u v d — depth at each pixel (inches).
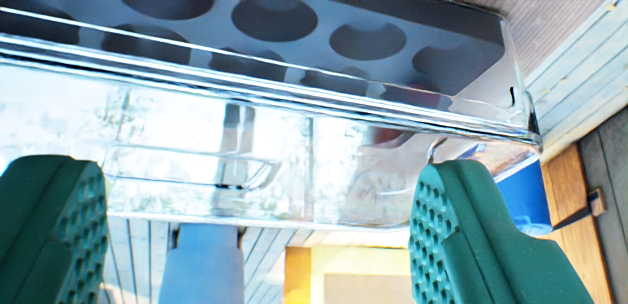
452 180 3.91
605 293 90.47
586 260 95.50
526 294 3.00
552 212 105.69
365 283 145.40
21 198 3.04
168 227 122.13
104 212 3.91
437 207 3.95
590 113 93.13
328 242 144.17
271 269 162.69
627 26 71.93
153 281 161.10
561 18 13.72
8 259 2.69
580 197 98.74
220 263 115.98
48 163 3.34
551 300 2.99
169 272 114.68
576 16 13.71
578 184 99.63
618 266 89.67
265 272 165.03
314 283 137.96
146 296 176.57
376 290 146.10
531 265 3.21
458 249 3.32
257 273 165.12
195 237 117.09
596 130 98.11
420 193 4.30
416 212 4.36
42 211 3.01
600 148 96.65
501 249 3.29
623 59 78.99
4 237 2.79
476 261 3.23
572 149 102.26
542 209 92.45
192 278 112.65
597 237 94.05
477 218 3.58
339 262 143.66
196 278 112.74
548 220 92.62
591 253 94.55
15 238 2.82
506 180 93.50
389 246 153.71
